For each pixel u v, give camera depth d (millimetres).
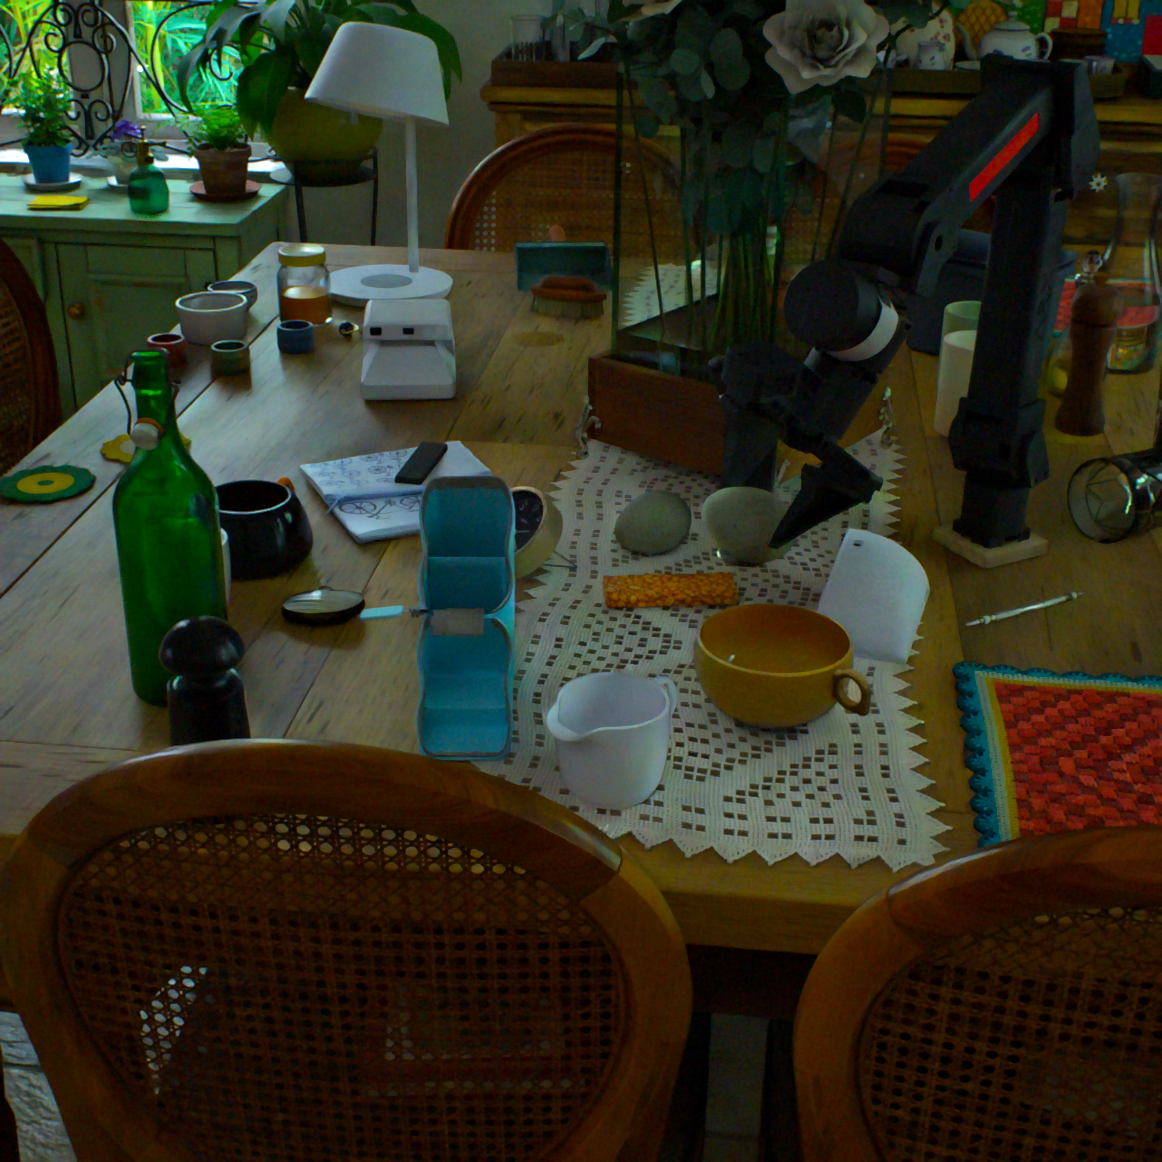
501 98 3388
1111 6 3499
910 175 1302
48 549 1608
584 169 2656
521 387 2046
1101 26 3516
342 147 3366
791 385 1267
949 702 1358
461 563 1316
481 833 945
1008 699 1363
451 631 1269
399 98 2210
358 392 2022
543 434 1901
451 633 1268
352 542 1628
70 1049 1106
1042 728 1316
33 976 1072
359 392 2022
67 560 1583
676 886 1128
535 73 3369
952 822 1201
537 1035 1061
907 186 1299
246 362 2074
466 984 1034
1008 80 1390
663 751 1198
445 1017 1442
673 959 1014
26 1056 2104
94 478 1754
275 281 2456
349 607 1464
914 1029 997
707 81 1504
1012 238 1475
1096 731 1315
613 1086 1083
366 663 1406
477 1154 1127
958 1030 986
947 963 961
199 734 1157
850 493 1289
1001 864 901
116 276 3716
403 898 994
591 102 3370
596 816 1202
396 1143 1341
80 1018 1104
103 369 3820
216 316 2154
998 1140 1352
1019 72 1397
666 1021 1042
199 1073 1109
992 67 1413
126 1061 1119
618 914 985
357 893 994
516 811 943
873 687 1374
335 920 1006
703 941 1141
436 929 1240
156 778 947
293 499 1564
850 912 1116
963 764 1273
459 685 1319
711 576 1527
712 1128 2006
